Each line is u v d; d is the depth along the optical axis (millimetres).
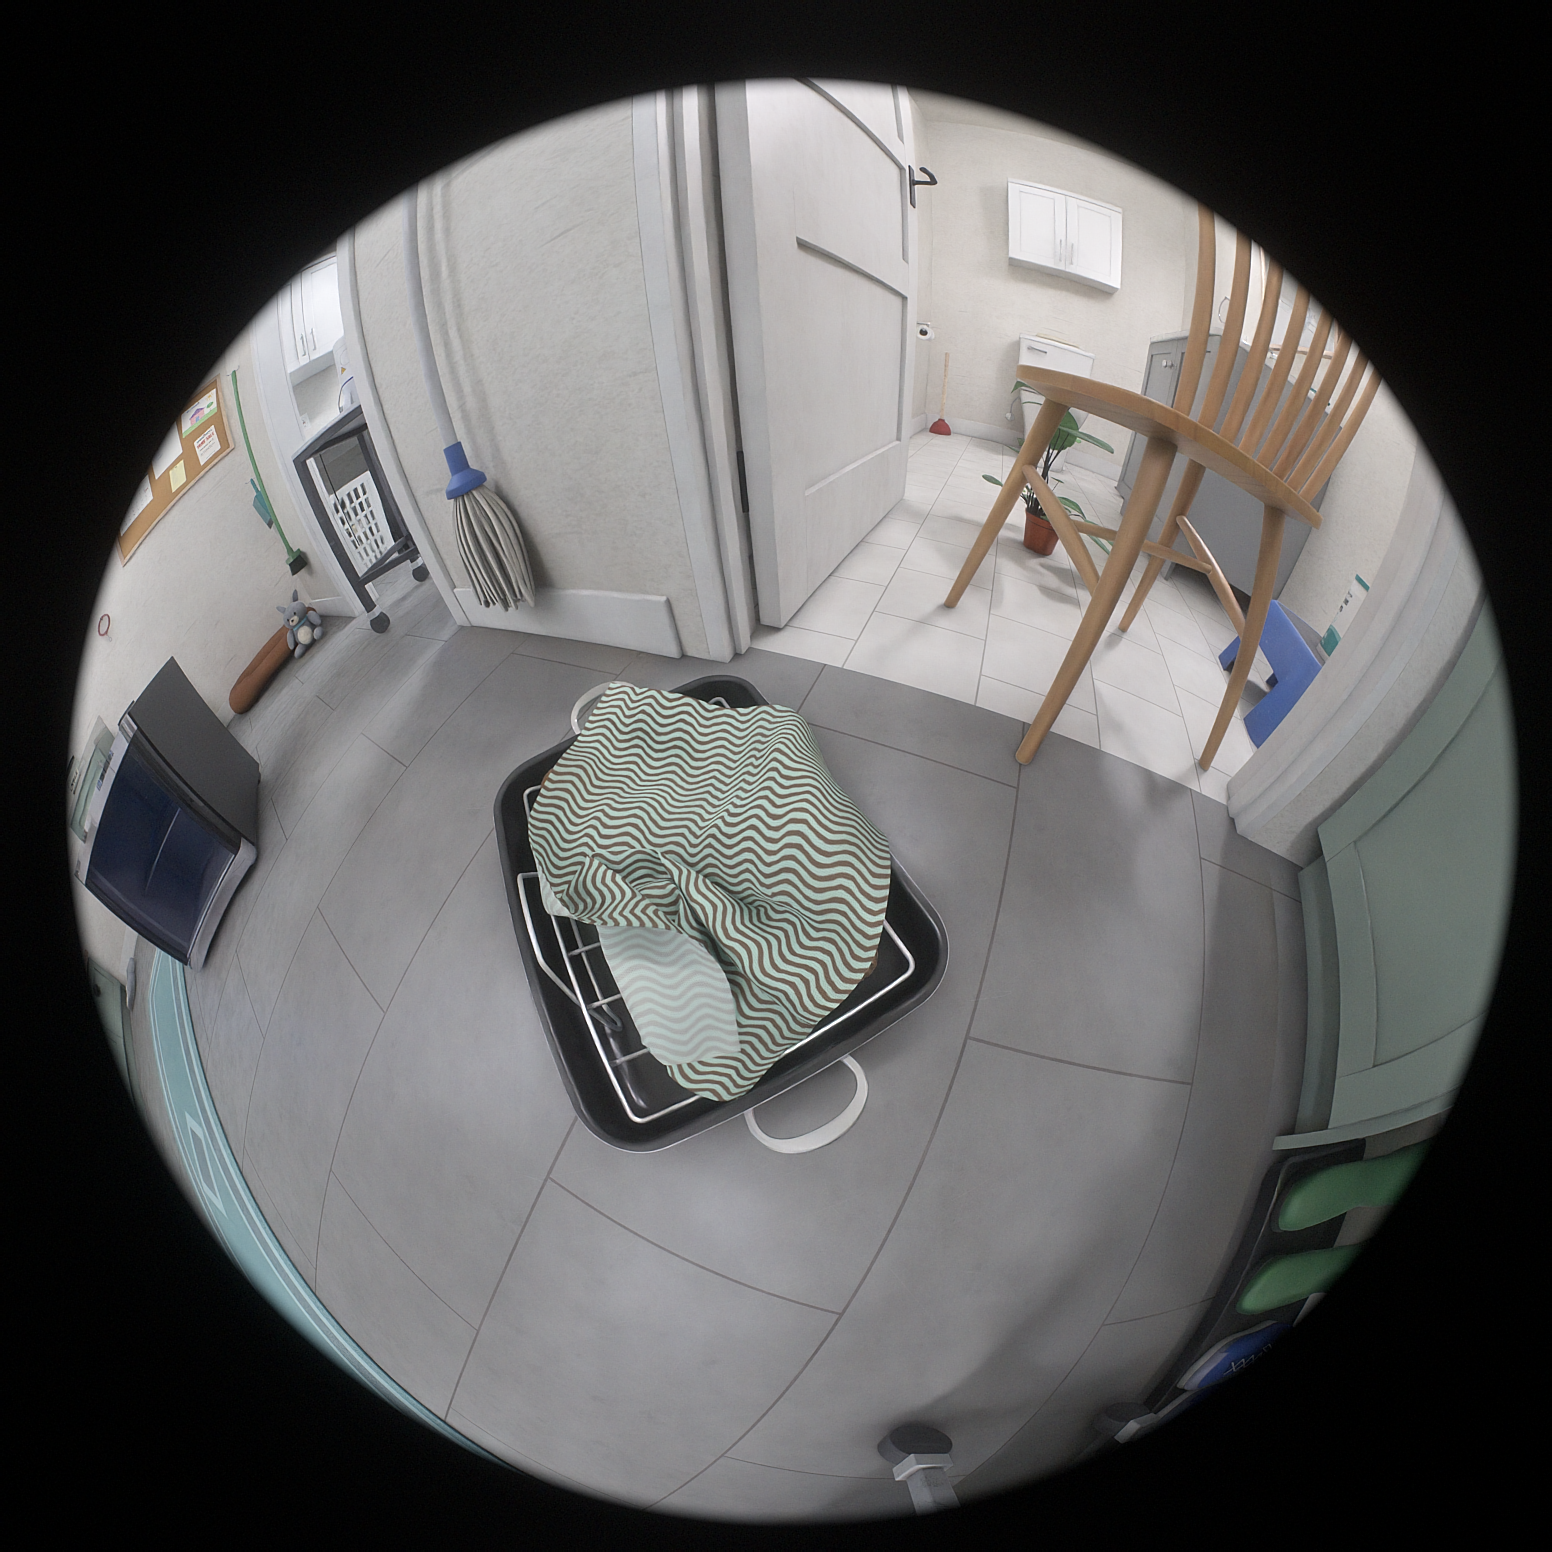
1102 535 390
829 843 335
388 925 407
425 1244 181
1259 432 130
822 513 636
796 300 295
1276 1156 168
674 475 401
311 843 481
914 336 642
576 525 501
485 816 498
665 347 264
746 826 373
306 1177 162
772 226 177
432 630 832
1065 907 405
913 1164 282
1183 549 783
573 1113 309
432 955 389
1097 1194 232
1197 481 339
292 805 537
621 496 443
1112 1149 256
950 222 718
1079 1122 281
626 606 590
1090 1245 198
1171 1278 130
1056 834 454
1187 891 397
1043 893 416
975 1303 186
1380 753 188
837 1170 284
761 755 419
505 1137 285
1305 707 298
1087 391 223
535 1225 234
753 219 157
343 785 553
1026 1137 282
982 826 466
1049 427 357
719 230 262
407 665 753
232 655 824
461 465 385
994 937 395
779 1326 189
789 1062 330
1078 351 1101
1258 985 310
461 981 375
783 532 548
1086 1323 133
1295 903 355
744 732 467
